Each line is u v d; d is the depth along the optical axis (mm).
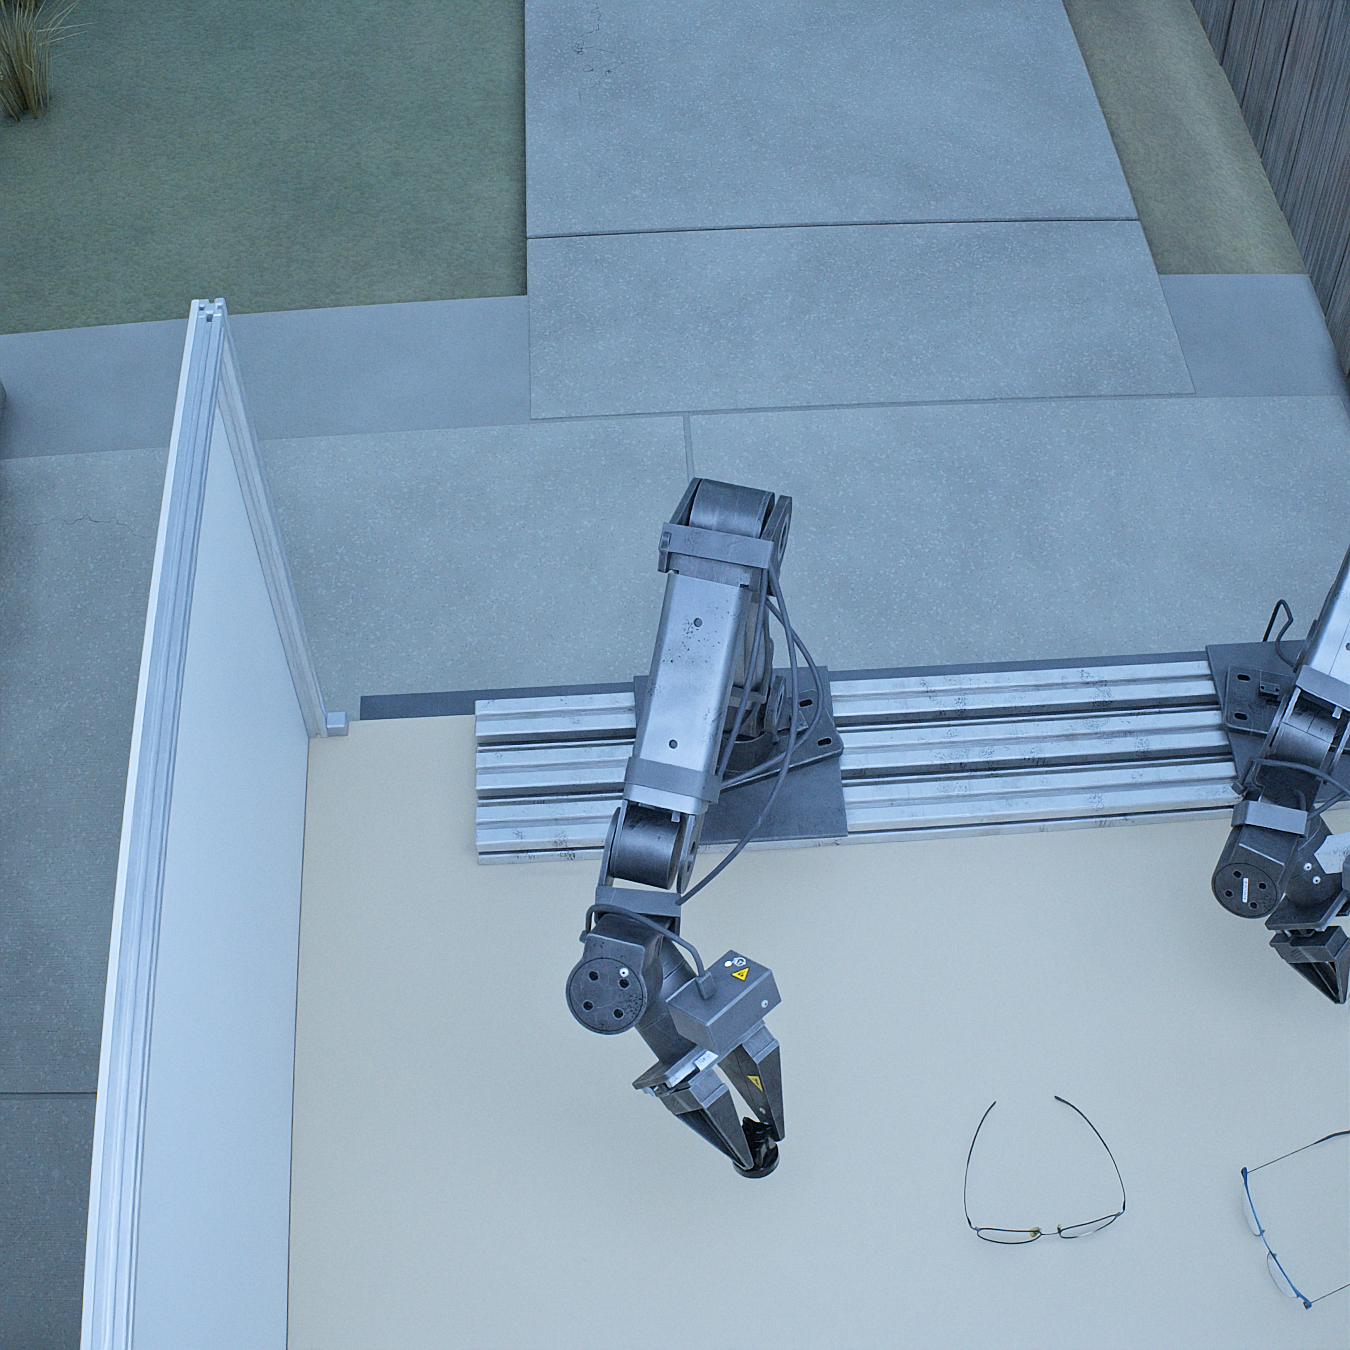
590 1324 1560
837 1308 1565
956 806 1806
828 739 1835
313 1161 1648
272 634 1733
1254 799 1562
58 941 2621
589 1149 1654
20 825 2733
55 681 2883
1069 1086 1679
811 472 3105
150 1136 1170
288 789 1774
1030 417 3172
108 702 2859
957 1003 1731
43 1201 2393
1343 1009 1714
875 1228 1606
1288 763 1496
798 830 1786
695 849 1469
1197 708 1897
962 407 3186
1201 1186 1618
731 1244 1601
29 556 3029
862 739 1851
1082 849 1822
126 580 2996
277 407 3210
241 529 1606
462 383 3233
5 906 2654
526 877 1814
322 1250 1599
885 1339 1547
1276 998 1723
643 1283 1581
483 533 3039
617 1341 1551
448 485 3098
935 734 1853
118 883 1160
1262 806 1494
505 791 1832
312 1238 1605
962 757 1838
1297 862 1547
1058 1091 1677
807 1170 1639
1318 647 1492
